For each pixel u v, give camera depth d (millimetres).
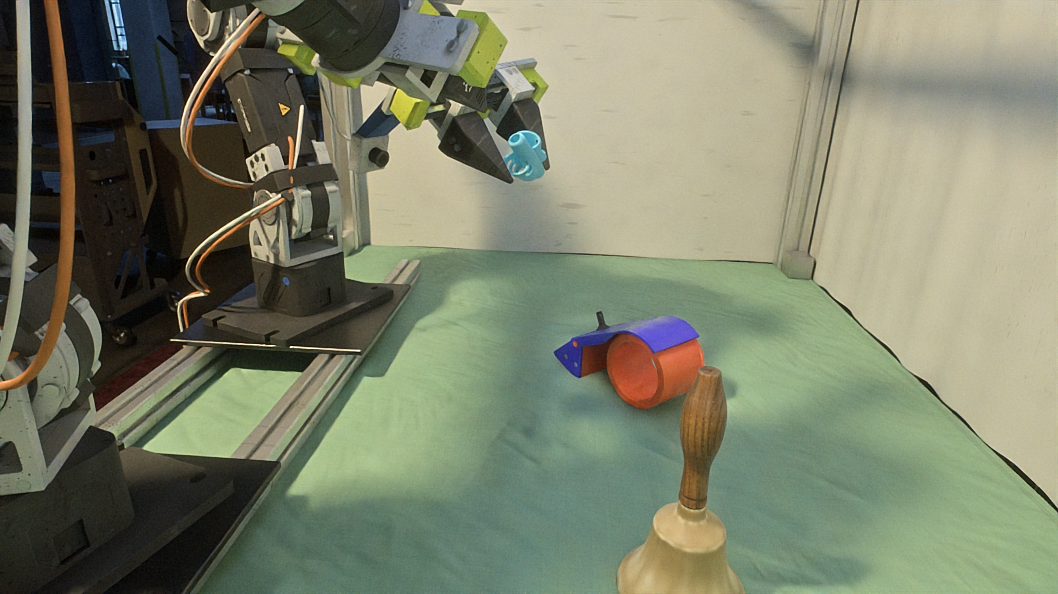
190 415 593
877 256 810
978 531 472
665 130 1025
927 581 425
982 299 603
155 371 608
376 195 1101
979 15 636
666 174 1050
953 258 653
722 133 1021
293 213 661
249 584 408
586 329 805
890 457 559
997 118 597
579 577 420
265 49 658
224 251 3911
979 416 596
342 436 567
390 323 807
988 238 600
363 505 482
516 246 1116
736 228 1080
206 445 549
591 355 683
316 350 652
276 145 655
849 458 555
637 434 582
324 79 997
